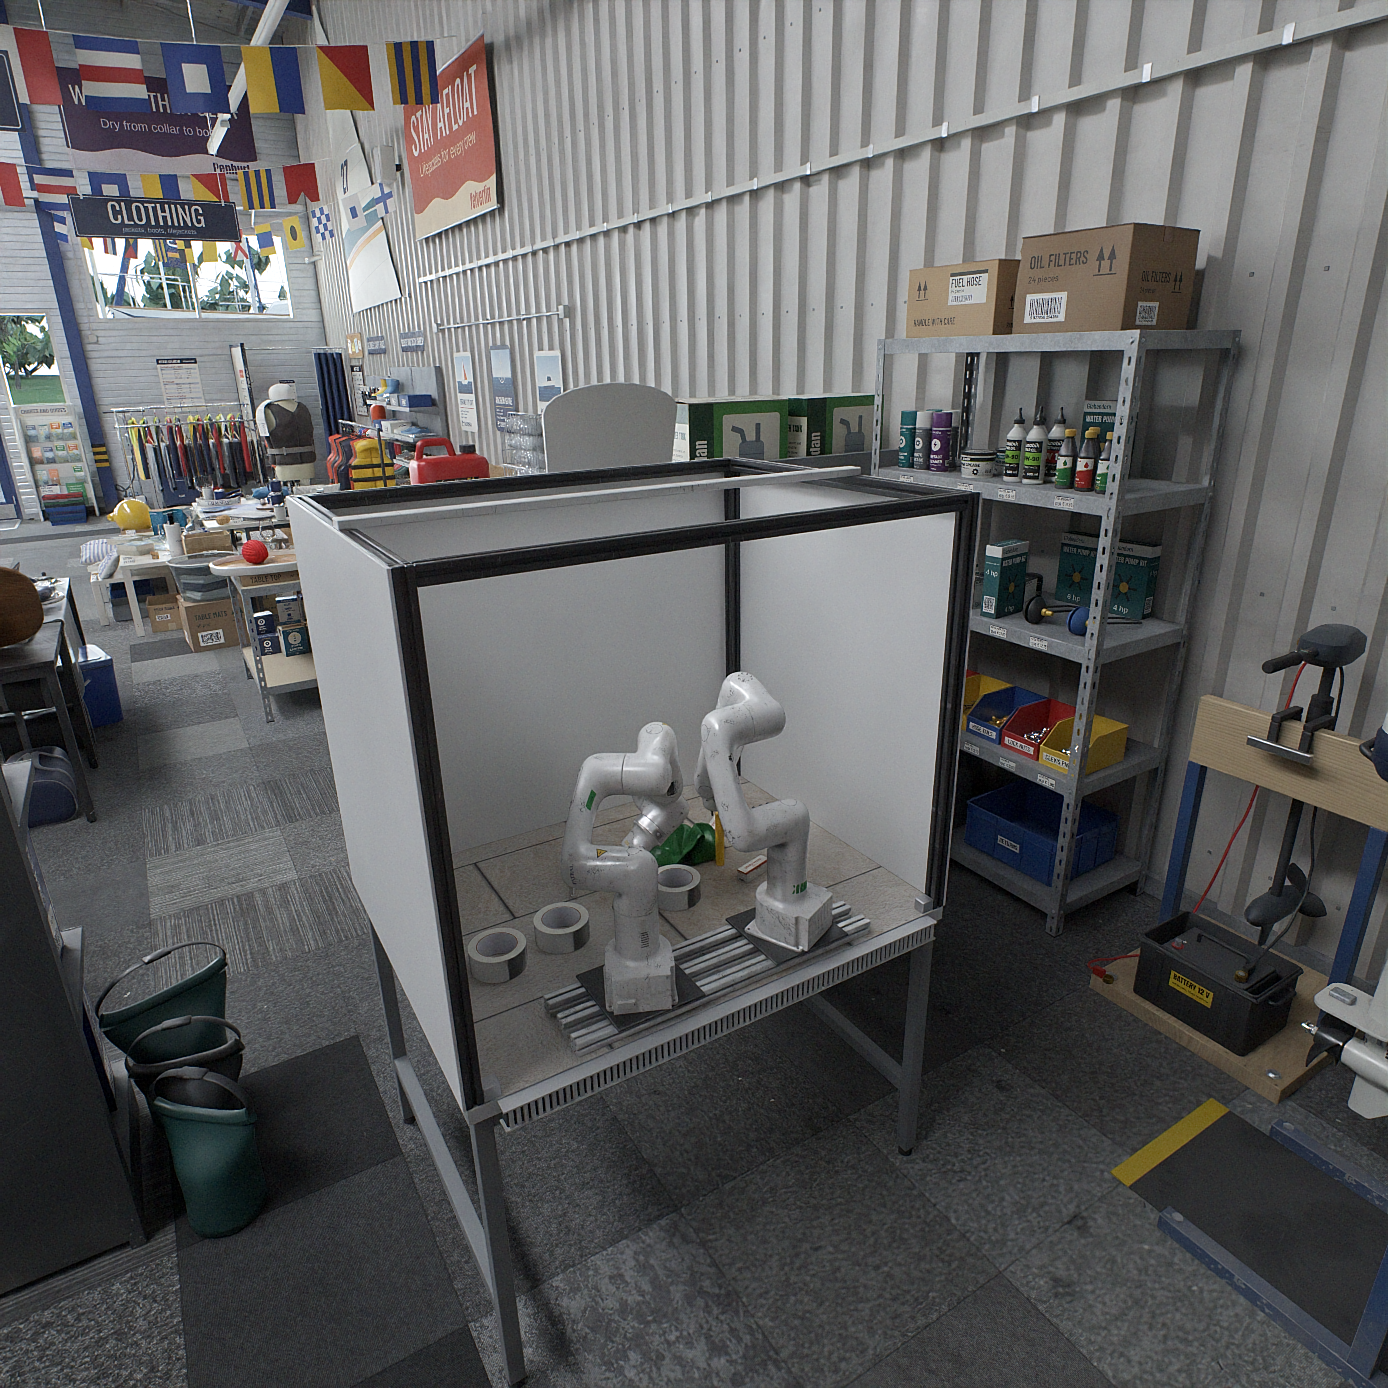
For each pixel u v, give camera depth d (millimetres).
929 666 1847
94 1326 1832
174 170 11735
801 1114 2322
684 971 1716
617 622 2259
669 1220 2042
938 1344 1771
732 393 4838
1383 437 2377
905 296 3690
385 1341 1797
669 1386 1709
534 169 6284
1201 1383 1690
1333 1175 2098
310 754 4535
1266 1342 1757
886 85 3555
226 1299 1884
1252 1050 2428
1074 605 3131
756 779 2511
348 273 11217
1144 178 2774
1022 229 3170
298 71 6495
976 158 3258
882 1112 2322
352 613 1398
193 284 12270
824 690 2165
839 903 1918
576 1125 2303
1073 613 2803
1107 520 2531
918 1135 2251
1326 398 2444
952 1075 2436
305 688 5005
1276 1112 2291
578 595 2181
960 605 1706
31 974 1736
